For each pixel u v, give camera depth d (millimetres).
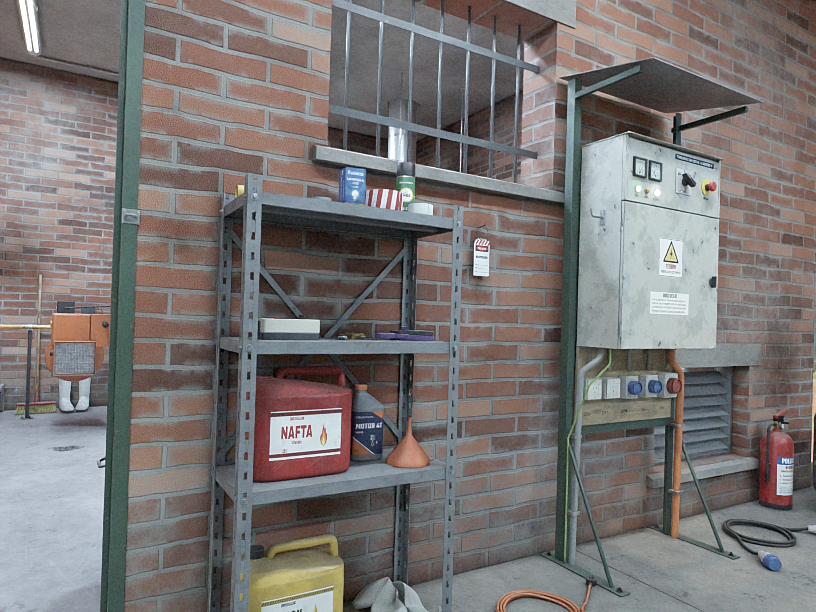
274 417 1524
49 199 5350
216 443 1673
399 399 1986
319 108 1835
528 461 2302
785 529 2646
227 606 1699
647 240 2175
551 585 2061
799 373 3388
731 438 3188
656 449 2933
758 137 3144
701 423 3101
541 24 2391
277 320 1555
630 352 2399
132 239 1558
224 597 1694
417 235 1976
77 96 5459
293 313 1796
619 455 2581
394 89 5610
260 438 1513
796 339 3367
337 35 4566
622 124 2575
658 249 2208
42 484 3058
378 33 4514
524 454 2291
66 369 4322
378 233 1937
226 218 1678
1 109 5158
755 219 3135
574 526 2228
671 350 2486
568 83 2308
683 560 2317
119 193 1573
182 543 1633
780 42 3252
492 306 2202
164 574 1609
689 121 2826
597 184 2221
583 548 2410
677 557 2346
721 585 2103
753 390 3137
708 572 2211
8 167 5188
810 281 3446
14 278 5217
